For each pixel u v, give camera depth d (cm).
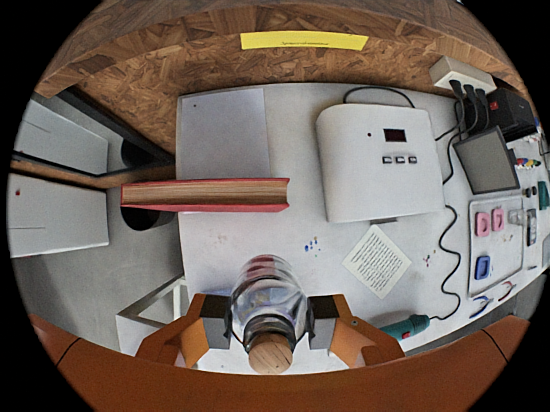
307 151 47.0
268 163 46.5
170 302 130.9
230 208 29.5
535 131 32.0
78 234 96.4
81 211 100.9
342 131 38.0
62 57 5.9
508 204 50.0
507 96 31.1
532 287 149.7
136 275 130.2
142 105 46.6
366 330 7.4
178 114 45.9
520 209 50.5
